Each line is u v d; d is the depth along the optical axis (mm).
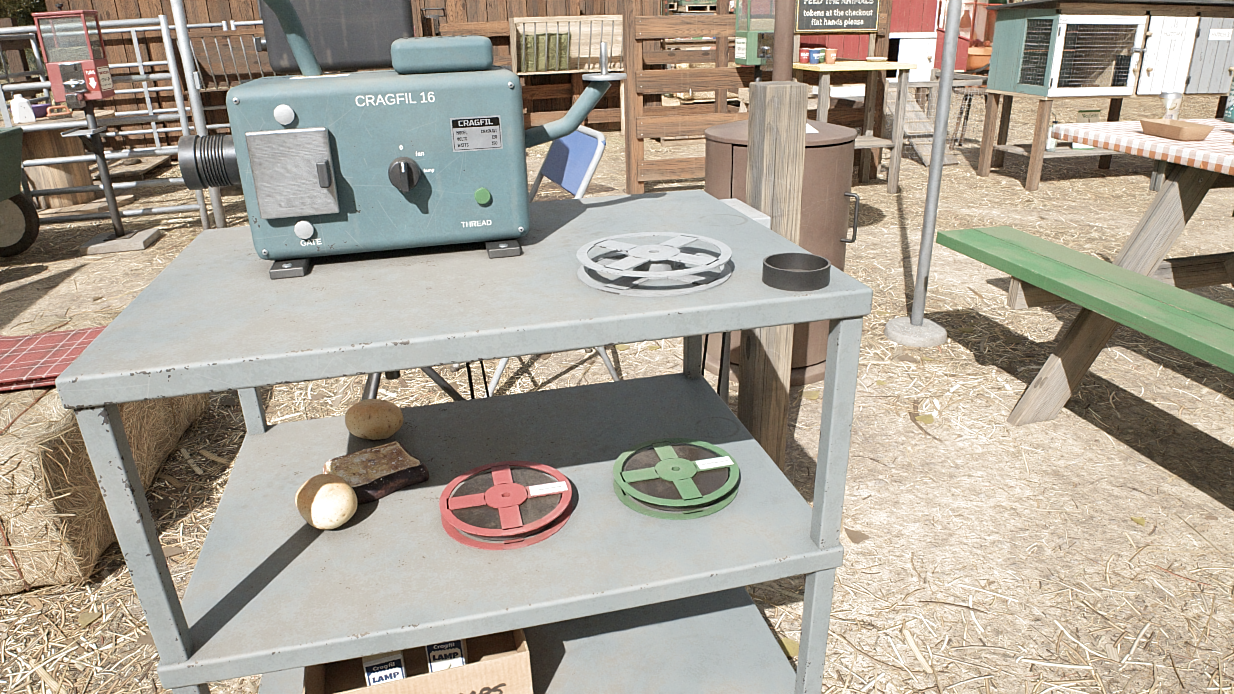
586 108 1037
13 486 1480
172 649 801
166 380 690
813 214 2251
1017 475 1935
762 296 819
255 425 1267
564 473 1144
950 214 4460
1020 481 1909
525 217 991
